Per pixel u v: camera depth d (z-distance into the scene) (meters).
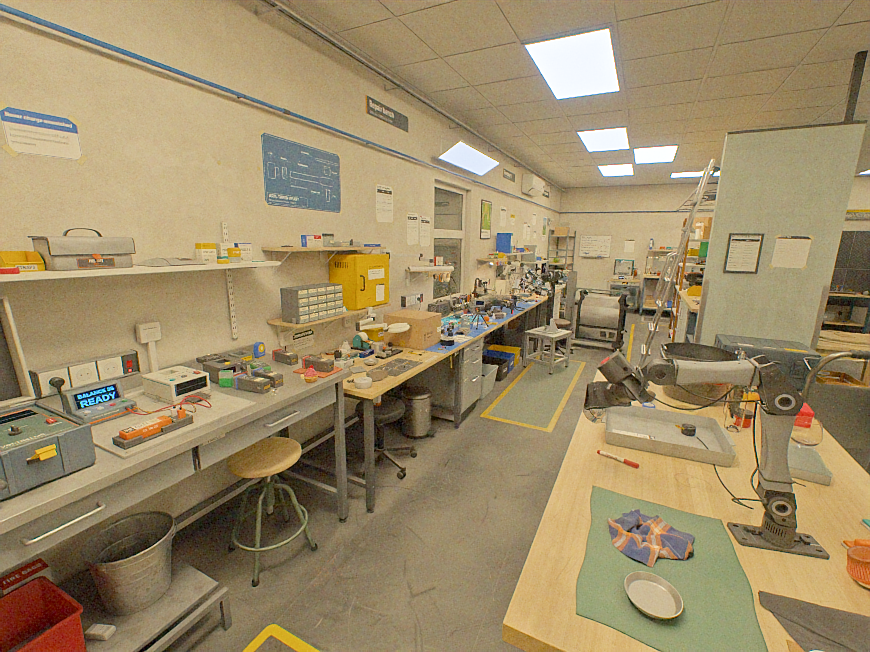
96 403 1.467
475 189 5.048
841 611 0.783
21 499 1.027
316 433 2.913
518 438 3.235
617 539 0.975
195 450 1.466
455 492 2.528
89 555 1.462
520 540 2.133
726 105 3.812
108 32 1.581
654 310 9.375
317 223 2.695
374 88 3.071
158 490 1.296
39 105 1.429
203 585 1.592
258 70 2.181
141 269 1.544
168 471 1.318
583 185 9.350
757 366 0.911
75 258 1.406
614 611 0.788
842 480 1.250
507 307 4.774
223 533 2.142
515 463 2.871
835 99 3.605
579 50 2.752
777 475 0.934
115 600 1.434
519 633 0.749
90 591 1.555
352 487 2.558
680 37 2.575
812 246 2.984
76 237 1.403
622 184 9.074
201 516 2.168
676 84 3.334
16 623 1.360
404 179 3.580
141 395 1.674
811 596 0.833
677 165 6.762
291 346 2.608
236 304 2.217
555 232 9.143
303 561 1.967
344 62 2.756
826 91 3.423
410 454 2.964
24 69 1.386
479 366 3.669
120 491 1.197
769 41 2.603
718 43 2.637
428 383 3.509
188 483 2.082
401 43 2.724
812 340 3.080
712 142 5.199
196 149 1.933
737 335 3.294
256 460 1.863
